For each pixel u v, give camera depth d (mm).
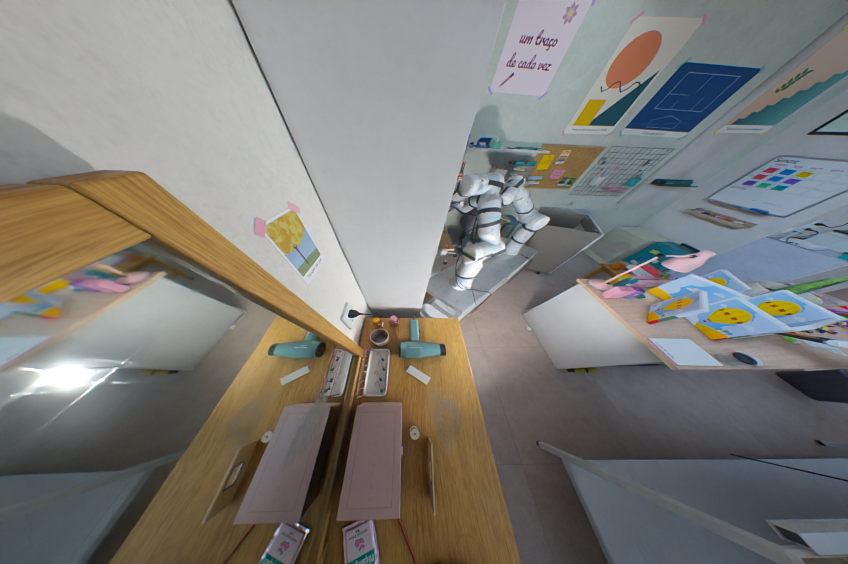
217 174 160
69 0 89
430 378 605
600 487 768
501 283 1862
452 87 214
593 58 1104
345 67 200
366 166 292
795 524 386
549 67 1134
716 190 1734
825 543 355
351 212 372
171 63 127
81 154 93
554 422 1091
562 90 1225
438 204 356
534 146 1519
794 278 1370
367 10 169
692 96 1254
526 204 1069
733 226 1640
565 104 1288
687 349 785
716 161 1588
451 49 189
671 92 1236
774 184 1458
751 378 1336
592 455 985
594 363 1065
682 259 876
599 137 1465
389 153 276
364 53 191
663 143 1505
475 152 1557
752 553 659
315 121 241
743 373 1363
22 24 78
